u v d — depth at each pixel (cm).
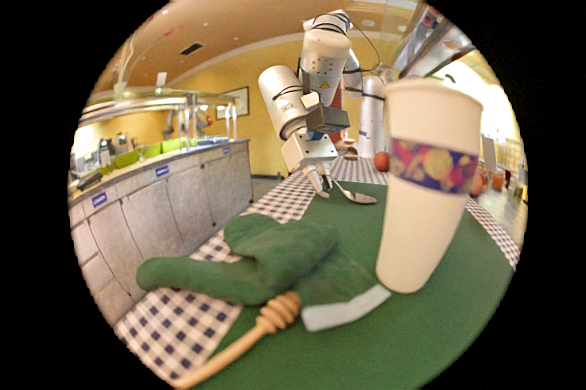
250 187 224.0
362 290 13.0
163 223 103.2
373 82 65.6
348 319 10.1
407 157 9.8
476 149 6.6
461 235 18.4
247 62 274.4
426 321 8.7
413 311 10.2
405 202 10.7
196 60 263.5
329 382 5.9
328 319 9.8
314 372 6.8
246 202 218.1
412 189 9.9
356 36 200.9
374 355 7.4
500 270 8.6
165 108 100.4
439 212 8.8
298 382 6.1
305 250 13.5
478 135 6.2
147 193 88.4
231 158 175.6
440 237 9.4
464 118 5.9
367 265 16.8
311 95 31.5
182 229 122.4
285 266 11.3
